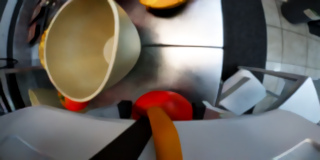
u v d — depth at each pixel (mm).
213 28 94
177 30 101
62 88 66
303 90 196
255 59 793
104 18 79
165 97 84
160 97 83
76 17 65
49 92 127
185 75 111
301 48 623
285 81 755
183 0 71
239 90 654
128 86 128
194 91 113
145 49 113
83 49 98
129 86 127
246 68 659
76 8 54
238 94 662
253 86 626
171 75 114
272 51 734
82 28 81
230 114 67
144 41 111
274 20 643
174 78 114
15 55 146
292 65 700
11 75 146
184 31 100
